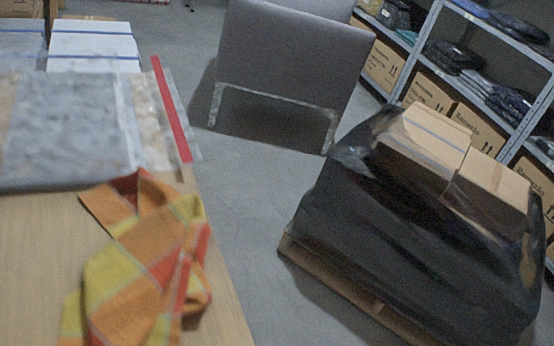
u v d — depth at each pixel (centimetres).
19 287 32.9
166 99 58.8
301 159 211.1
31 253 35.9
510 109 194.9
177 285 36.3
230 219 164.9
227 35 176.7
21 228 37.6
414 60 252.1
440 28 277.8
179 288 36.2
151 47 270.4
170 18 321.8
